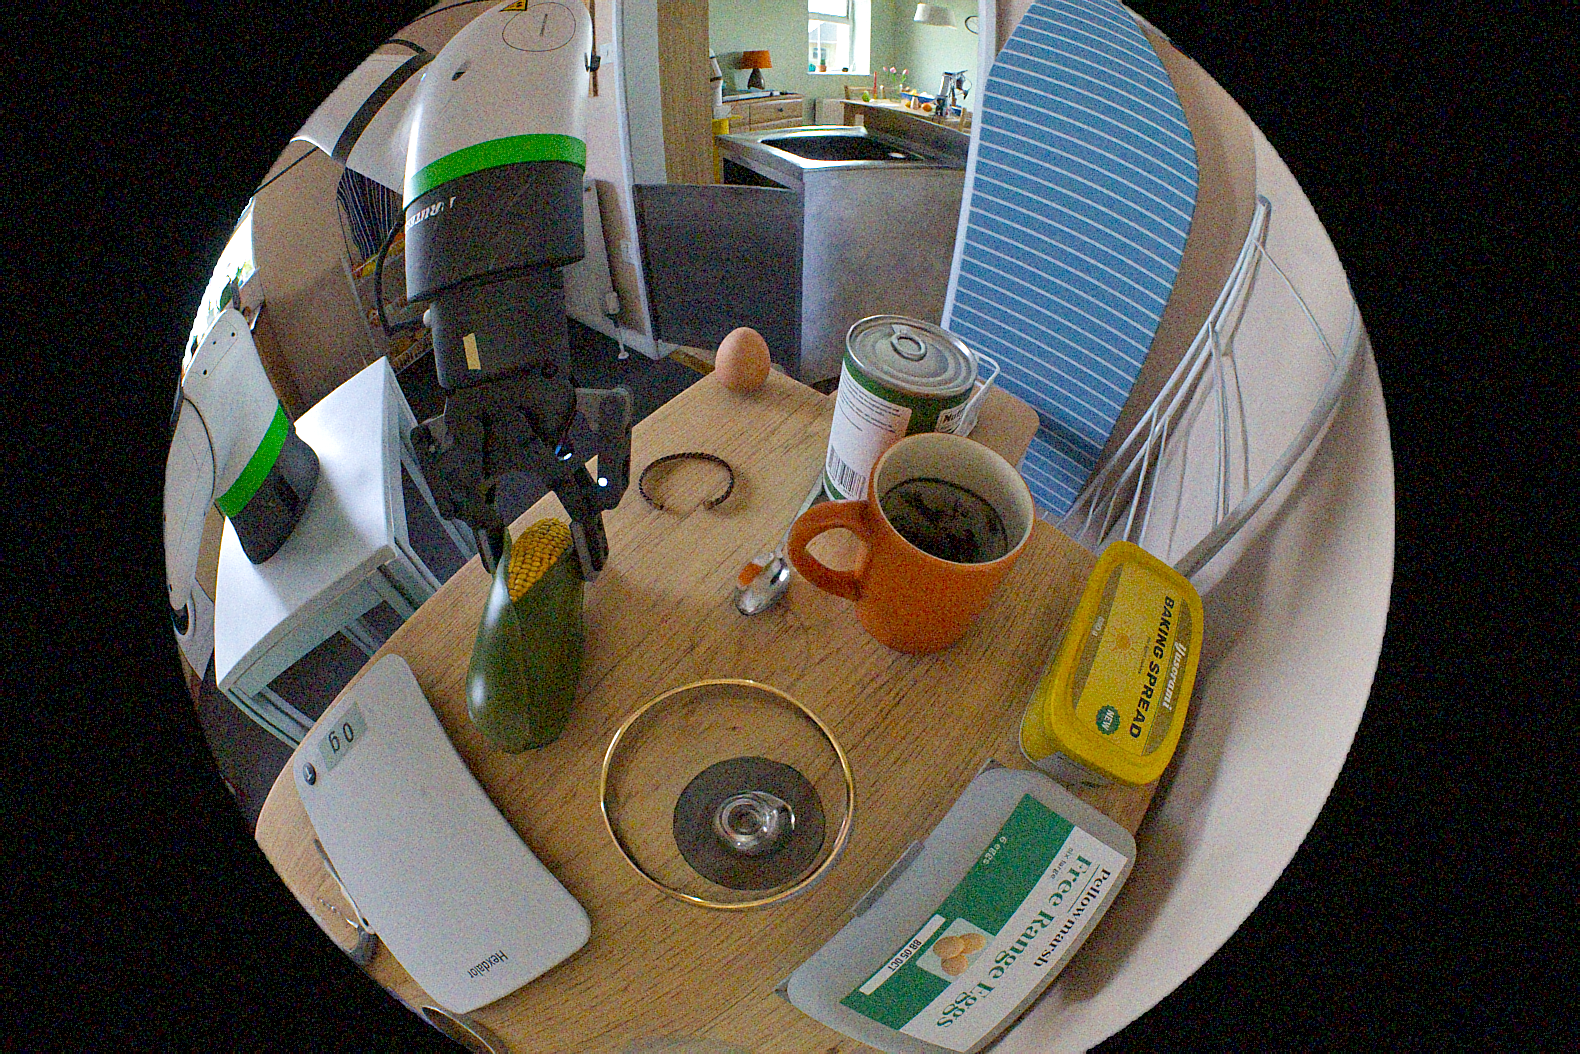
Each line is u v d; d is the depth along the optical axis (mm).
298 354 1495
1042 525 344
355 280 1525
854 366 271
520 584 249
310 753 200
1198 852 140
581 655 266
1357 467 118
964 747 254
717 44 2269
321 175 1004
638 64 1037
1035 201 651
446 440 253
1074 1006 112
